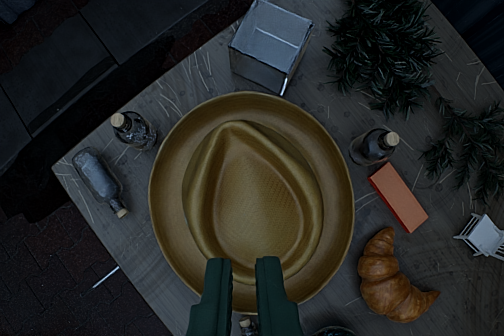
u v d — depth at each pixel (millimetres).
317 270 415
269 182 330
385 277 380
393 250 425
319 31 447
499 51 627
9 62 1324
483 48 660
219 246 330
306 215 327
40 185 1285
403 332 416
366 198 430
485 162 416
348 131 436
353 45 422
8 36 1334
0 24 1339
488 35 626
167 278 423
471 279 421
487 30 620
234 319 419
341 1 450
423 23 432
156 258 424
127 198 430
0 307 1247
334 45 445
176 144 428
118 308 1248
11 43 1330
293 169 316
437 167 433
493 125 437
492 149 434
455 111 418
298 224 333
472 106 439
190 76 442
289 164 317
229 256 331
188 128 428
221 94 440
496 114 412
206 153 321
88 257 1262
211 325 107
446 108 439
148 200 416
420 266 423
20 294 1250
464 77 442
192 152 433
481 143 413
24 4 1294
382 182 418
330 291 421
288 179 330
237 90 440
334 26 447
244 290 418
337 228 421
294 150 358
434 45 446
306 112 418
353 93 440
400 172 432
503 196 429
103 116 1305
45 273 1257
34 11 1341
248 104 431
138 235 427
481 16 595
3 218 1273
